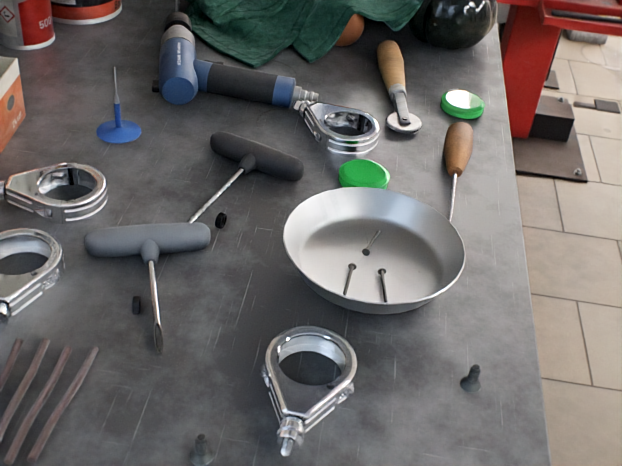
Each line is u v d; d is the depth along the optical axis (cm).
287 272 67.6
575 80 297.9
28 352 58.3
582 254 216.7
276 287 66.1
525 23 235.3
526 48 240.0
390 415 56.8
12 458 50.8
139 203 73.1
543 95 283.7
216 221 70.7
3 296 59.5
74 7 98.8
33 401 55.0
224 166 79.0
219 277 66.4
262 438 54.3
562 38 326.5
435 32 100.5
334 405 56.0
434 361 61.2
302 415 53.5
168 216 72.0
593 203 236.1
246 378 58.2
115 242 65.8
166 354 59.3
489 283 68.8
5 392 55.3
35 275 64.6
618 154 259.2
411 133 87.0
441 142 86.1
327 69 96.9
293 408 53.8
